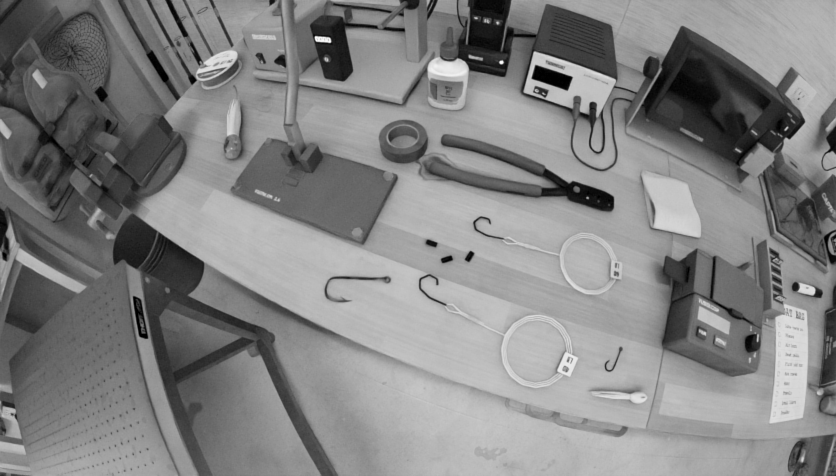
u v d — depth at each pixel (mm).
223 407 1023
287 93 325
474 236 368
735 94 283
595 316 322
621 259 351
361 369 1119
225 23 807
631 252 355
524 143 431
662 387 277
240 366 1107
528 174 407
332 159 409
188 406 1007
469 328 322
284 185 392
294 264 355
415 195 394
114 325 411
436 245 360
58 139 492
